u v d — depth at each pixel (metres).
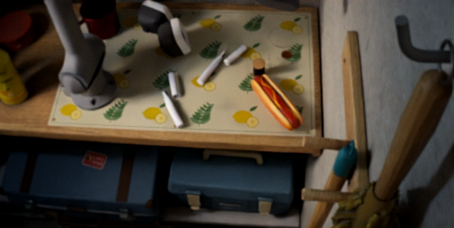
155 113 1.102
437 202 0.334
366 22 0.633
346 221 0.404
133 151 1.483
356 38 0.689
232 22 1.235
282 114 1.058
